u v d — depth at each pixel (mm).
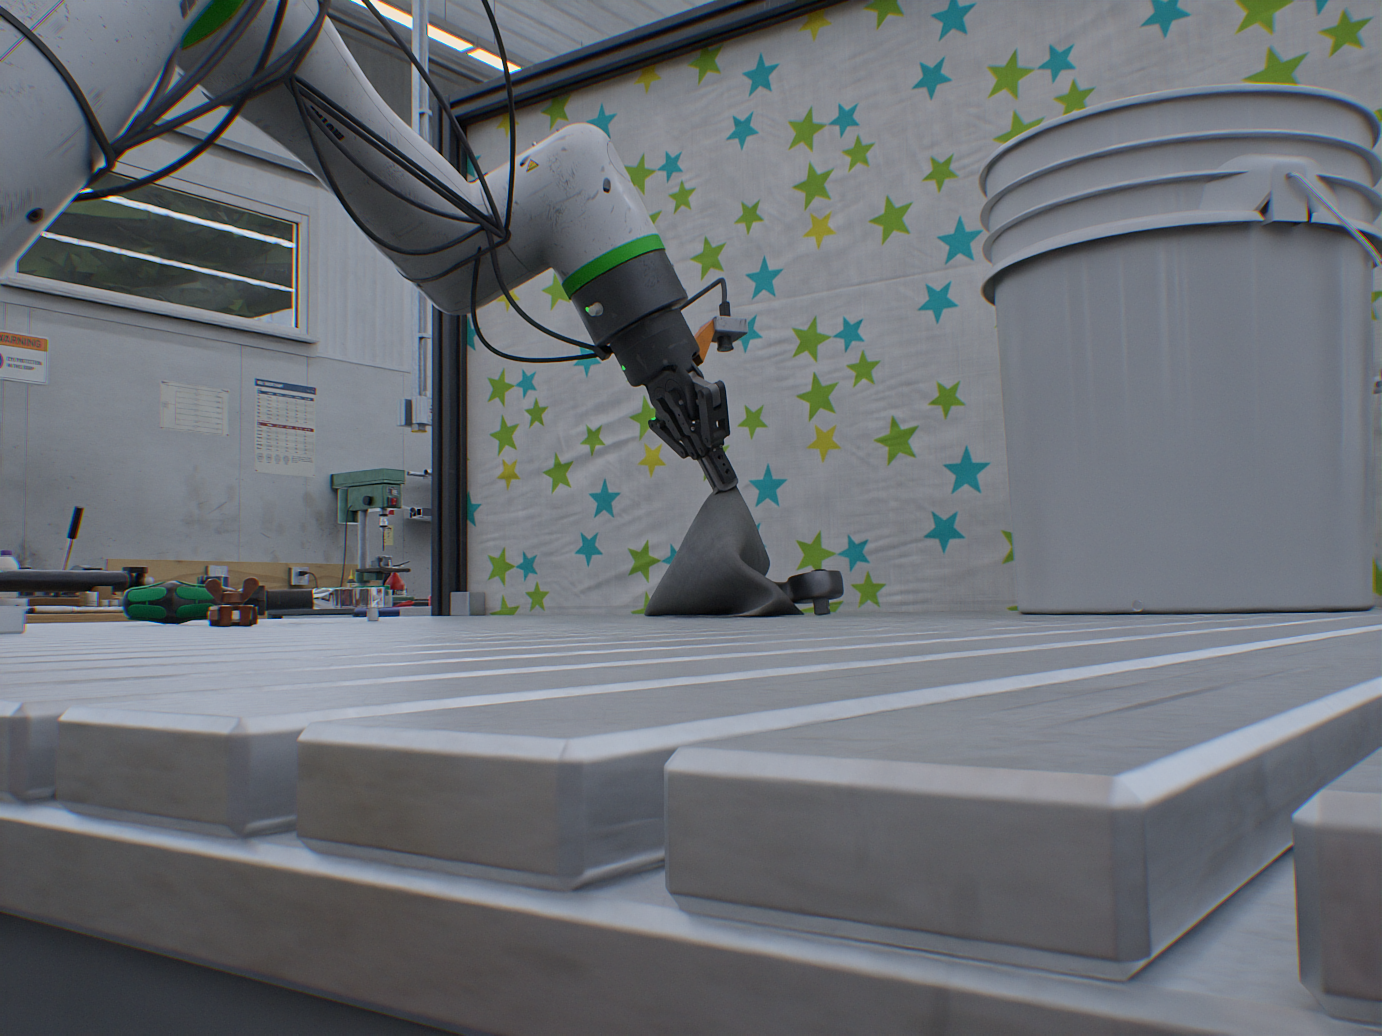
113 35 614
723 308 1225
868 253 1559
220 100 676
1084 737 97
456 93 1953
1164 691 144
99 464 6659
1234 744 96
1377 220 1231
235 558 7279
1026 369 971
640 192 1778
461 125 1981
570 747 100
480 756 104
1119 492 901
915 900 81
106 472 6688
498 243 1148
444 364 1938
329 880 114
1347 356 895
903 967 82
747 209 1669
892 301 1537
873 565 1534
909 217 1529
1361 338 910
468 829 105
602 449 1795
